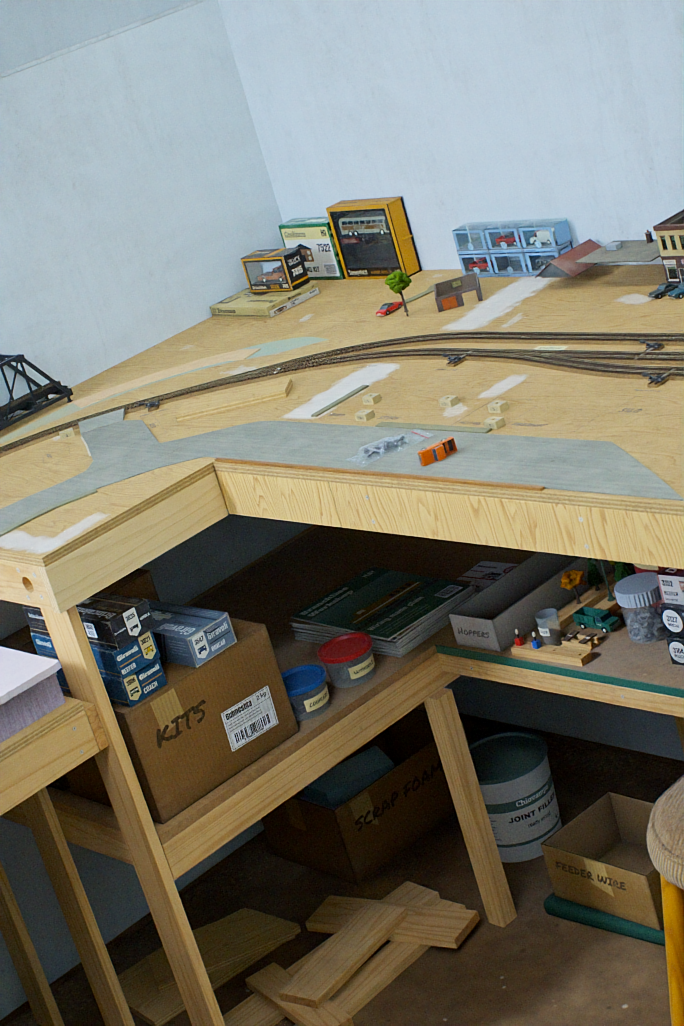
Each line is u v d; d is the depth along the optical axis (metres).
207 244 3.887
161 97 3.787
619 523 2.434
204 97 3.854
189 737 3.089
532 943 3.473
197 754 3.101
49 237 3.645
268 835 4.003
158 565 3.873
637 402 2.722
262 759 3.182
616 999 3.255
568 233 3.435
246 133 3.930
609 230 3.383
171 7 3.791
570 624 3.321
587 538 2.488
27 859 3.723
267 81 3.855
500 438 2.738
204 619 3.120
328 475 2.825
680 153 3.200
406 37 3.531
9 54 3.564
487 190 3.552
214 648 3.105
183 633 3.090
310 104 3.793
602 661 3.159
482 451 2.710
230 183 3.913
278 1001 3.463
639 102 3.215
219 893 3.945
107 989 3.386
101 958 3.355
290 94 3.823
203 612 3.148
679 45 3.108
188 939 3.093
